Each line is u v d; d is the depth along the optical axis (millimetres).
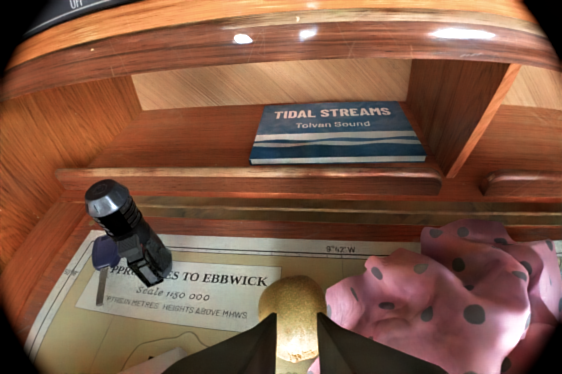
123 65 137
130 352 182
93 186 167
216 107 473
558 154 302
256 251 240
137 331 193
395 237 238
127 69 138
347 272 217
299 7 121
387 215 257
